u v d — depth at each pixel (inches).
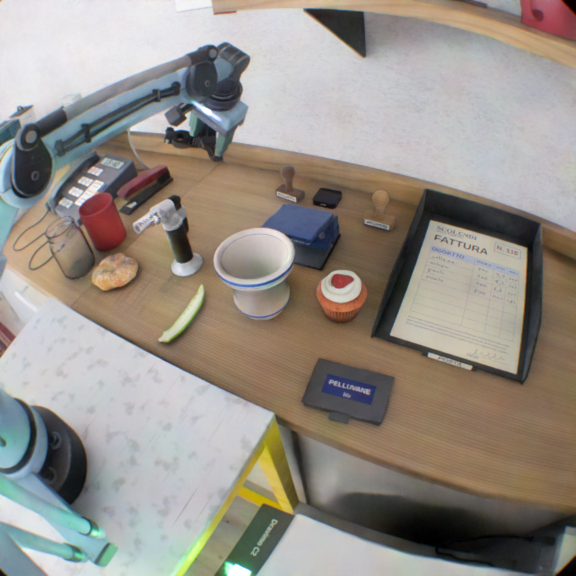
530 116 22.29
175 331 25.01
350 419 20.54
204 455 18.36
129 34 33.18
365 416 19.98
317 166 34.42
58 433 17.30
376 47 25.05
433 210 30.67
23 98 49.90
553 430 17.82
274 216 27.92
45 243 33.62
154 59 34.70
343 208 32.58
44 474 15.16
